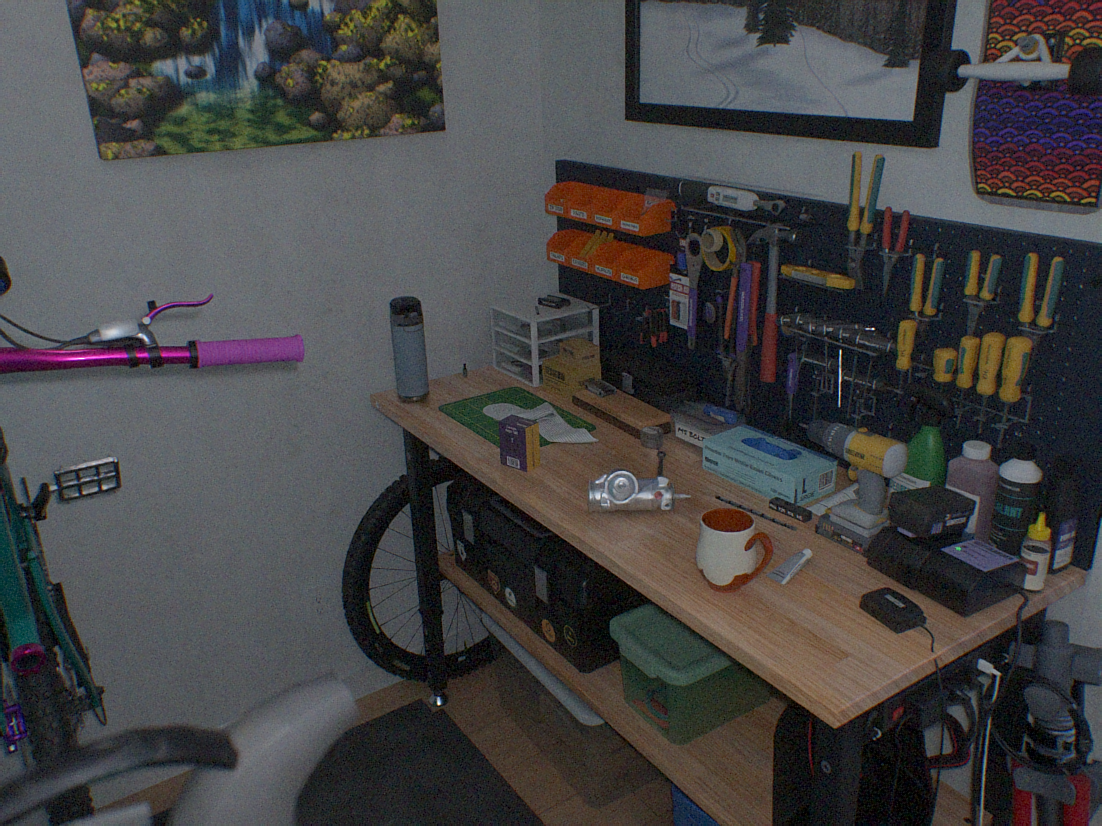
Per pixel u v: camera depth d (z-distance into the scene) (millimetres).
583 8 2398
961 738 1756
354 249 2460
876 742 1846
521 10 2529
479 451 2128
